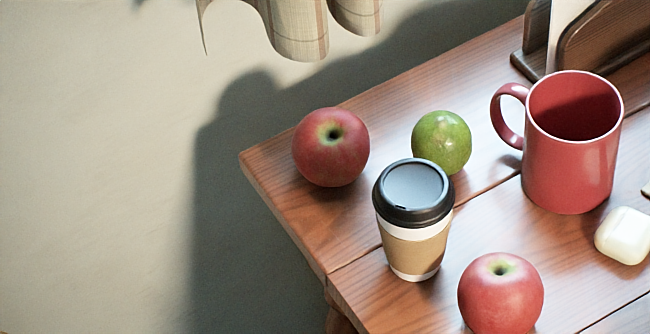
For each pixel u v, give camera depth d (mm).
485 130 1326
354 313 1211
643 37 1362
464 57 1384
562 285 1216
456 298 1214
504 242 1247
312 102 1472
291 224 1273
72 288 1469
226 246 1561
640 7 1323
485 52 1386
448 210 1152
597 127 1273
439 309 1208
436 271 1226
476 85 1361
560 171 1217
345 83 1479
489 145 1315
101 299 1507
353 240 1258
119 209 1424
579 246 1240
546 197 1251
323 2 1116
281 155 1322
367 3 1139
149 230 1472
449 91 1358
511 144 1293
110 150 1359
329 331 1492
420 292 1220
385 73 1503
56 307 1476
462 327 1196
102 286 1493
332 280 1233
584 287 1213
